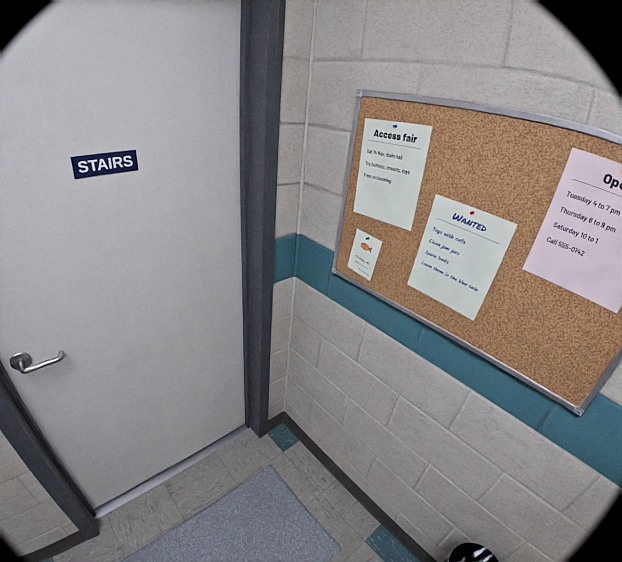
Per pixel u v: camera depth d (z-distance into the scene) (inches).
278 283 55.43
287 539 56.37
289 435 75.51
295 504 62.02
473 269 32.48
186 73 35.74
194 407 62.72
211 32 35.14
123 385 49.68
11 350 36.32
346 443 60.81
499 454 36.59
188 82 36.38
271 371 65.90
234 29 36.55
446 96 29.62
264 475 66.71
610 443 26.39
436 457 44.56
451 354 38.12
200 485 63.95
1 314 34.00
